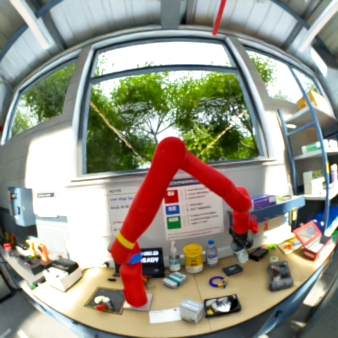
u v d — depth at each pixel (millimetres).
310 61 1009
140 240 853
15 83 991
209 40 1247
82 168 1048
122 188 882
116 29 1125
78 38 1044
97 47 1185
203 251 845
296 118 824
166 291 546
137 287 439
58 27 595
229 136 6457
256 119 1113
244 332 378
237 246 593
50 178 924
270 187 905
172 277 634
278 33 860
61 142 958
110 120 5147
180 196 886
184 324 310
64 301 331
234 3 618
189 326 295
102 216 858
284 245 676
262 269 547
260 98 1034
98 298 443
